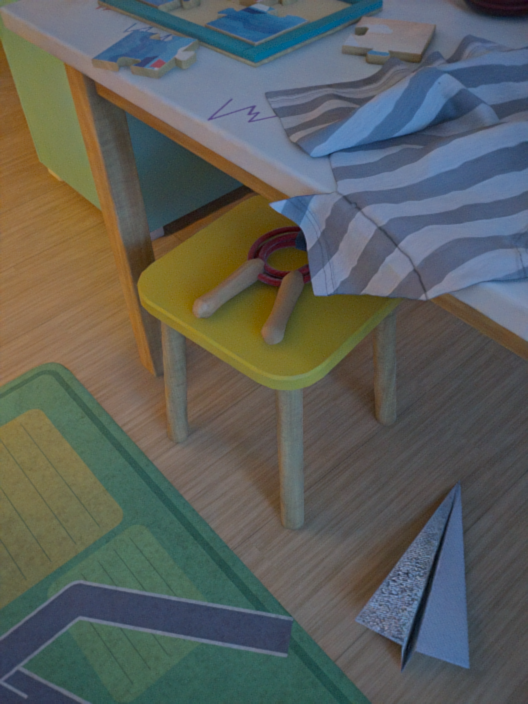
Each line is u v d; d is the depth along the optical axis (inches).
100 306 48.06
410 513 35.66
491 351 43.47
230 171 23.80
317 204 17.21
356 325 28.36
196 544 34.76
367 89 20.40
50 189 59.03
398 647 30.90
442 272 14.89
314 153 17.71
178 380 35.35
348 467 37.83
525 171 16.42
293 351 27.47
